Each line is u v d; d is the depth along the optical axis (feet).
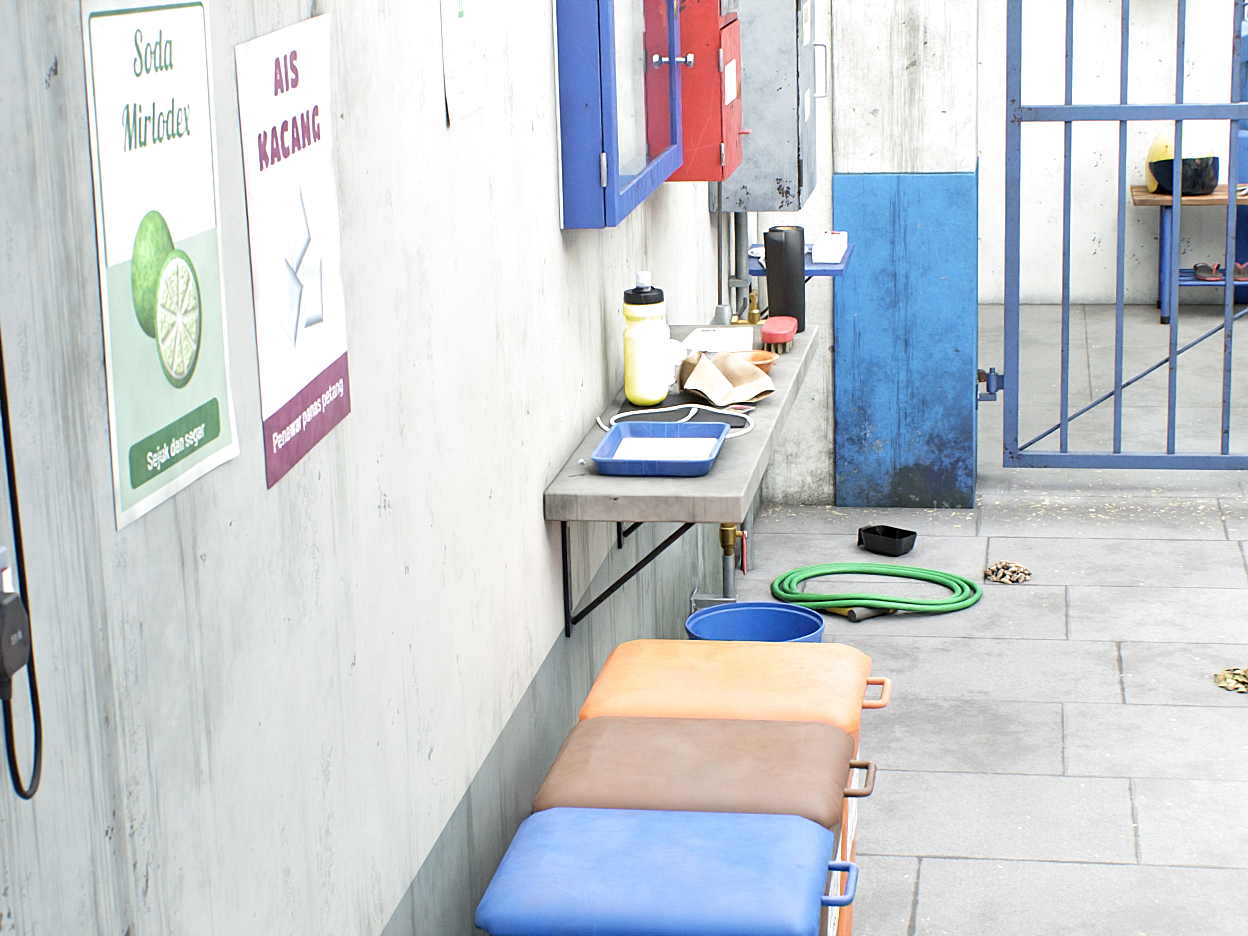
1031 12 29.860
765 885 9.216
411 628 9.717
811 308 21.488
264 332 7.820
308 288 8.283
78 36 6.296
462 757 10.607
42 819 6.123
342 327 8.689
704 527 18.230
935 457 21.596
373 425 9.129
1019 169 21.406
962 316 21.258
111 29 6.508
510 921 9.162
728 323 17.052
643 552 15.420
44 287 6.099
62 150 6.201
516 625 11.678
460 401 10.497
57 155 6.170
